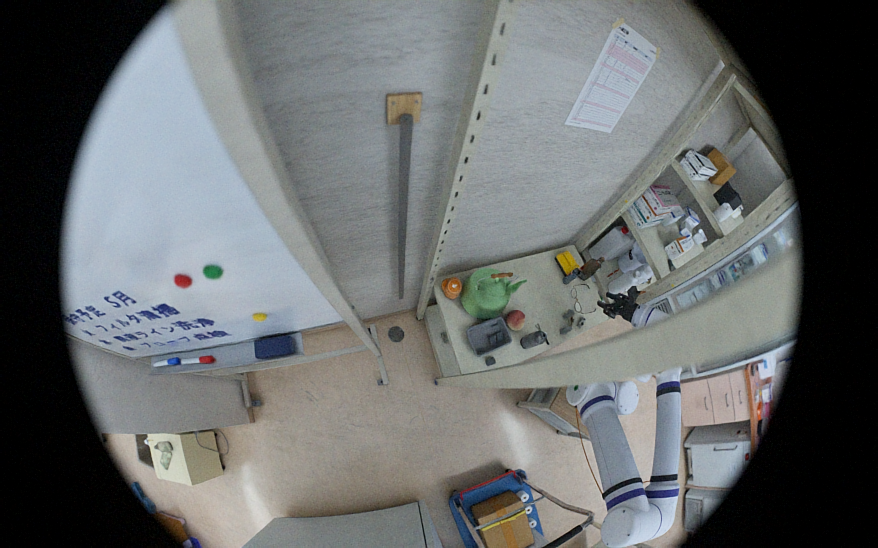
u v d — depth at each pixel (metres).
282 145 0.365
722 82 0.261
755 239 0.650
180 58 0.061
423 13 0.237
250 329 0.458
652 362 0.144
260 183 0.172
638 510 0.299
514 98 0.413
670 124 0.528
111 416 0.222
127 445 0.624
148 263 0.177
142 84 0.054
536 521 0.875
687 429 1.242
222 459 0.922
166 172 0.117
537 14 0.249
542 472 1.154
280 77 0.258
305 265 0.306
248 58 0.208
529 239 1.084
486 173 0.609
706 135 0.595
